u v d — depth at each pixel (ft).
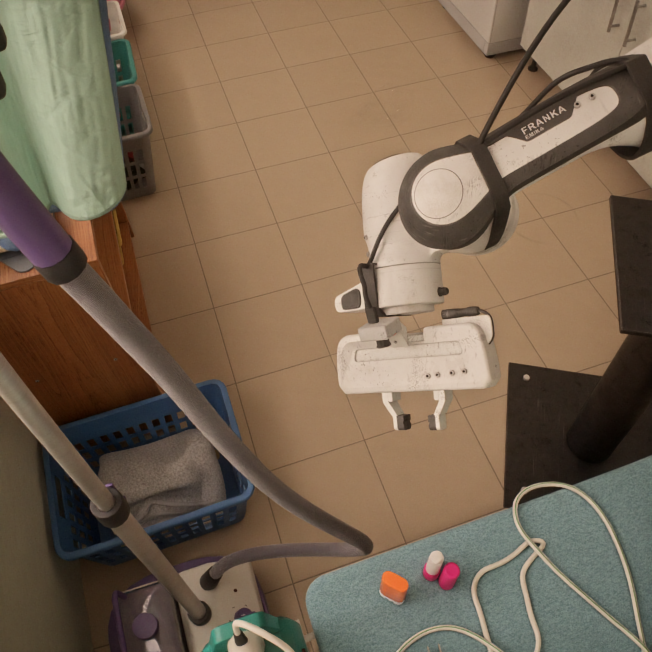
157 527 4.717
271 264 7.237
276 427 6.042
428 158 2.107
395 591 2.353
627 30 6.793
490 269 7.145
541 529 2.651
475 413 6.102
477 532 2.648
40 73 2.590
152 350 1.897
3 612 3.516
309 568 5.293
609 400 5.012
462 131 8.546
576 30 7.849
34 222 1.433
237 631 1.987
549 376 6.282
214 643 2.092
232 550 5.386
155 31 10.099
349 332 6.671
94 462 5.865
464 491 5.657
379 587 2.527
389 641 2.411
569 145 1.962
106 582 5.240
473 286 7.007
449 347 2.383
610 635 2.397
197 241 7.457
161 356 1.940
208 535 5.462
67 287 1.607
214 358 6.506
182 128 8.666
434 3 10.460
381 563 2.581
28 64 2.571
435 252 2.440
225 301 6.934
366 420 6.072
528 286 6.995
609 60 1.972
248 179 8.065
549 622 2.437
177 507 5.168
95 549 4.625
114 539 4.668
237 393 6.264
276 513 5.564
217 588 4.583
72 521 5.024
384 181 2.440
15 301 4.204
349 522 5.510
